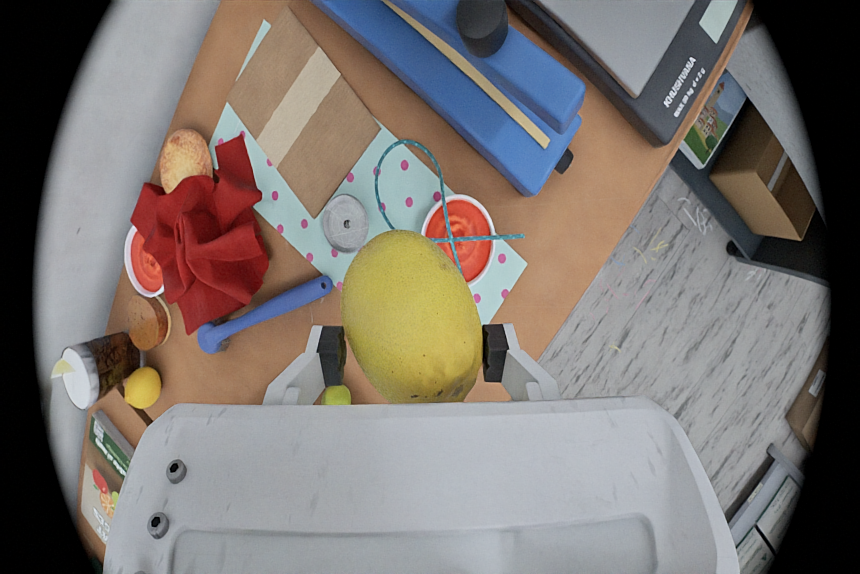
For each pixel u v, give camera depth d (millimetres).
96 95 392
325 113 488
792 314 1253
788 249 967
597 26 377
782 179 1055
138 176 537
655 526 97
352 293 166
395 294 153
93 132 417
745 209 1045
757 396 1326
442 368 148
